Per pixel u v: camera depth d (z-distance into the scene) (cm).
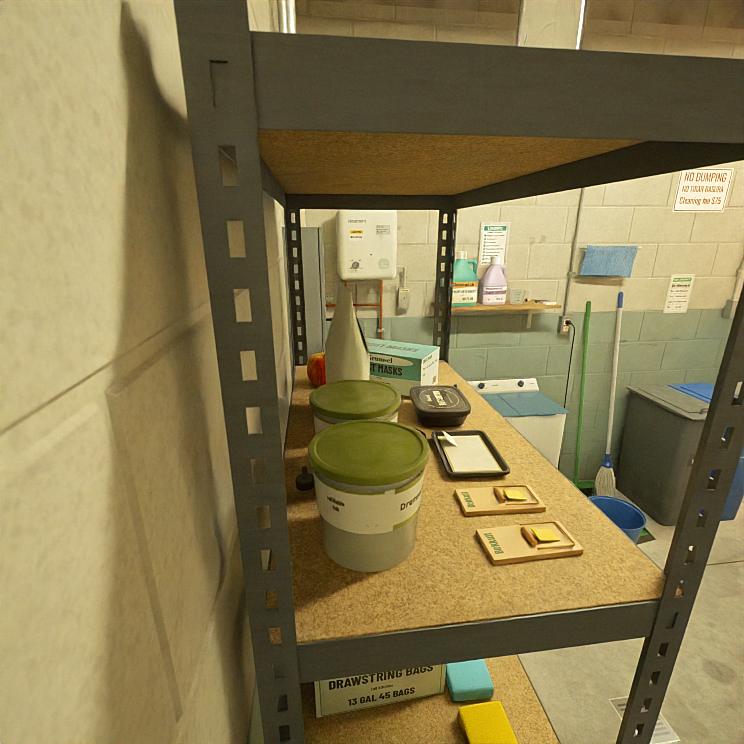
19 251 11.8
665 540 239.1
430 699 67.6
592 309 256.8
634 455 267.8
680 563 36.7
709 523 35.7
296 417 76.5
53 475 12.8
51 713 12.2
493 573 41.3
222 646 31.9
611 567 42.0
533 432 227.7
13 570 11.0
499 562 42.2
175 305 24.7
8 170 11.5
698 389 263.0
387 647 35.6
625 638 39.2
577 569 41.7
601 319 259.7
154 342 21.9
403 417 76.4
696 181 239.8
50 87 13.5
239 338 25.5
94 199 16.0
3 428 10.9
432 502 52.2
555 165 55.7
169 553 21.9
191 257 28.3
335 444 42.9
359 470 38.2
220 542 32.6
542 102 23.8
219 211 23.2
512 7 201.4
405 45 22.0
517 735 62.8
